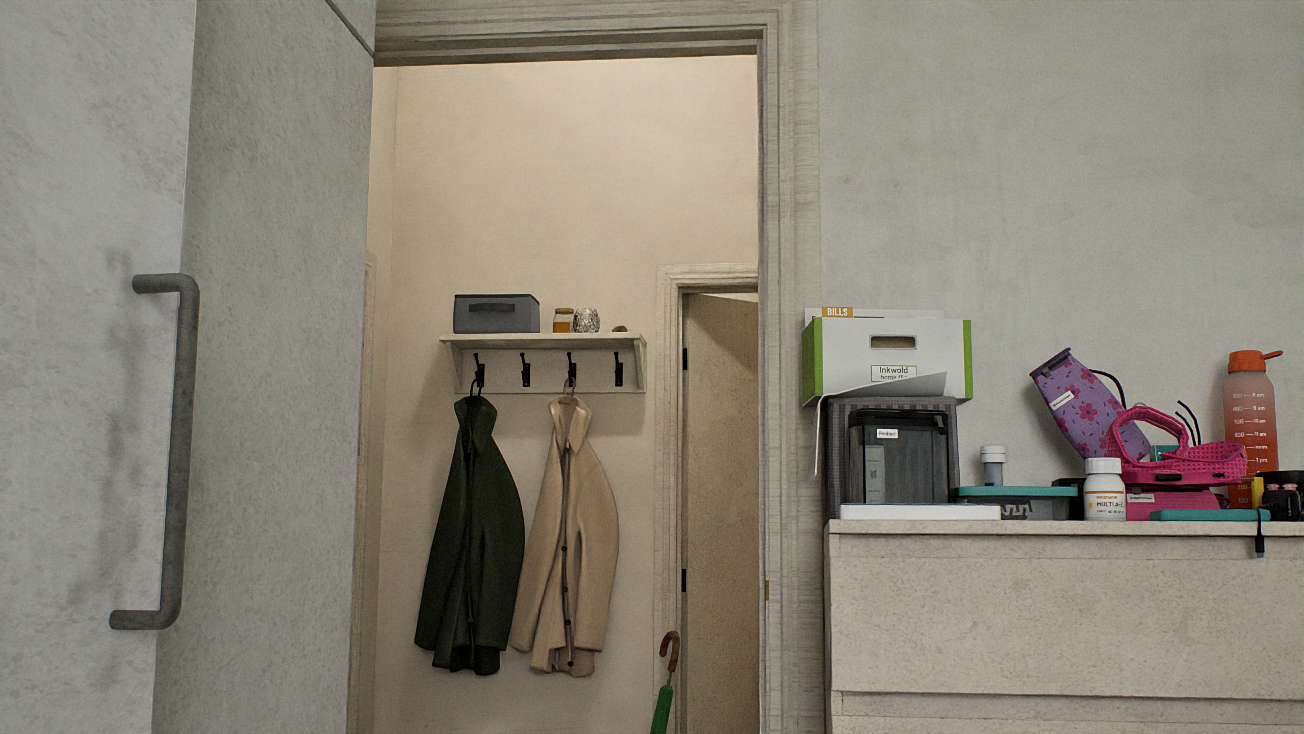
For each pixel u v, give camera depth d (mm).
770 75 2348
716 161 4564
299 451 1161
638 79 4639
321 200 1220
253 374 1064
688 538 4472
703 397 4577
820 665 2177
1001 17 2330
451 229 4630
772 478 2241
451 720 4376
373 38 1375
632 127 4615
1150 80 2284
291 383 1144
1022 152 2290
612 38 2422
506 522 4377
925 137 2312
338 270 1264
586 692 4342
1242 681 1725
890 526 1803
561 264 4569
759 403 2316
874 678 1775
